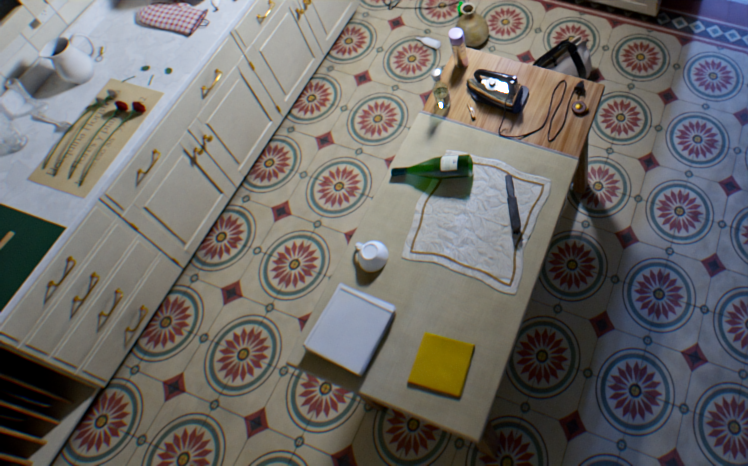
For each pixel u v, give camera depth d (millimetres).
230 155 3327
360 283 2408
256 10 3236
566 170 2647
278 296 3204
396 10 4236
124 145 2713
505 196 2589
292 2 3494
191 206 3138
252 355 3051
